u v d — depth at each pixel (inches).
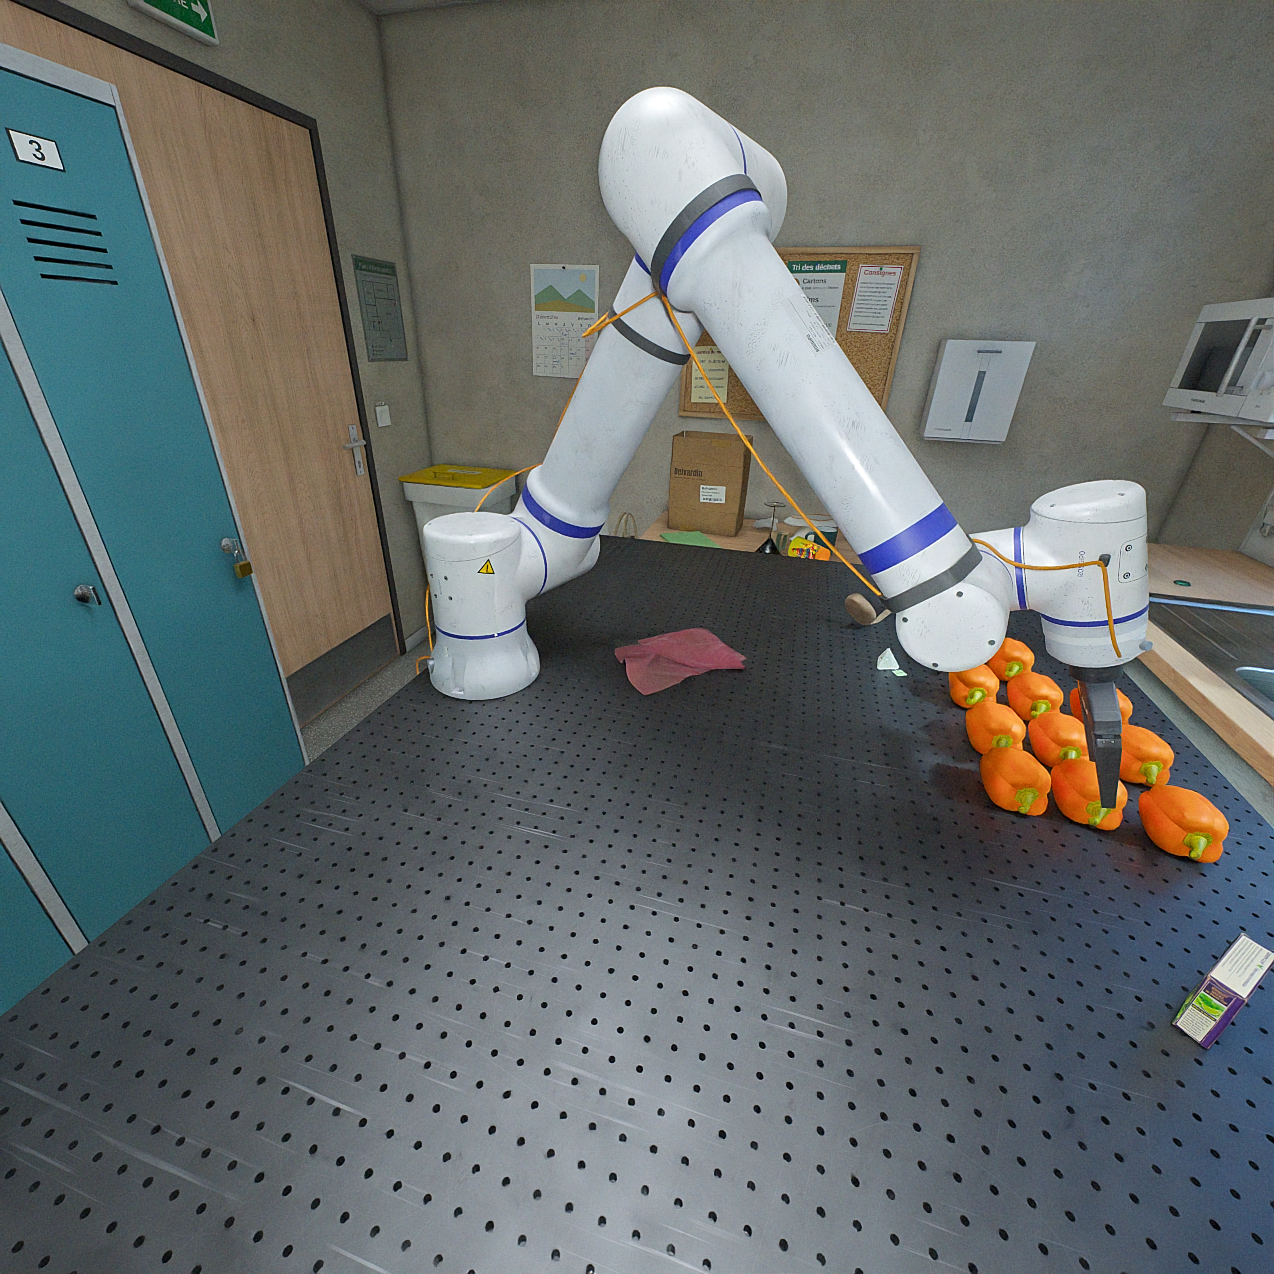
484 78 84.92
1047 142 71.83
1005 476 88.64
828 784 32.58
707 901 25.51
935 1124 18.38
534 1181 16.87
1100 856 28.43
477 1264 15.32
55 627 40.11
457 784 31.74
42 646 39.55
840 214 80.43
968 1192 16.91
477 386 105.39
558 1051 19.97
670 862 27.65
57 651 40.43
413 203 94.96
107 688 43.89
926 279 80.93
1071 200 73.49
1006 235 76.63
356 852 27.39
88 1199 16.25
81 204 37.98
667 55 78.16
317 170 79.43
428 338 104.03
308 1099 18.54
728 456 86.96
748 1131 18.08
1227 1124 18.60
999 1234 16.37
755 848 28.38
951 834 29.45
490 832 28.86
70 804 42.65
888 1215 16.42
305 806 29.96
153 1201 16.25
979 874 27.24
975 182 75.22
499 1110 18.39
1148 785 32.84
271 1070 19.21
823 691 41.39
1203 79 66.20
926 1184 17.05
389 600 108.41
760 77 76.54
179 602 48.22
